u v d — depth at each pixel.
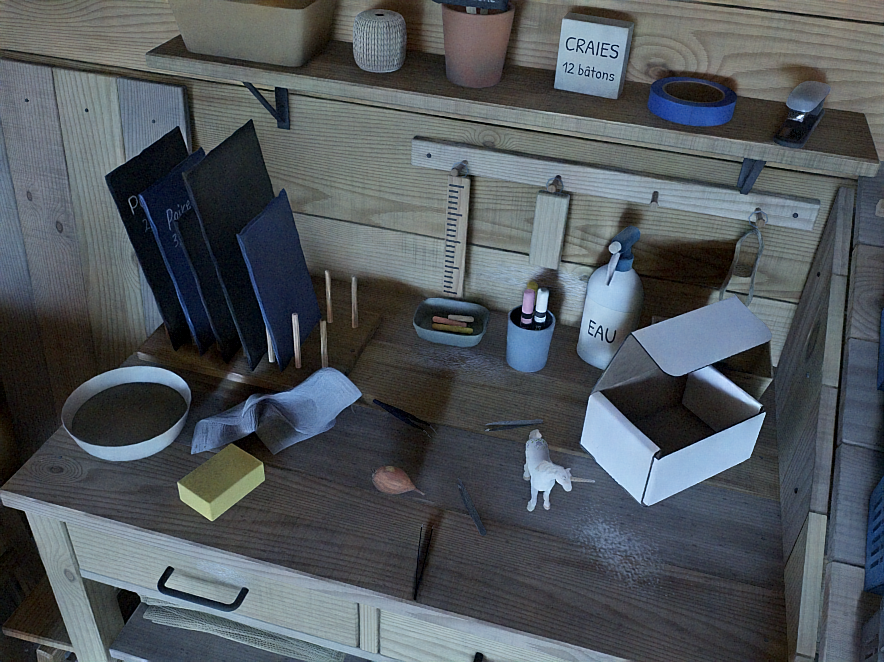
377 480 1.125
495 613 1.005
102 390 1.222
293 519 1.107
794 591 1.006
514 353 1.364
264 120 1.439
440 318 1.467
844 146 1.066
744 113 1.142
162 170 1.310
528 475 1.180
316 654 1.324
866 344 1.070
